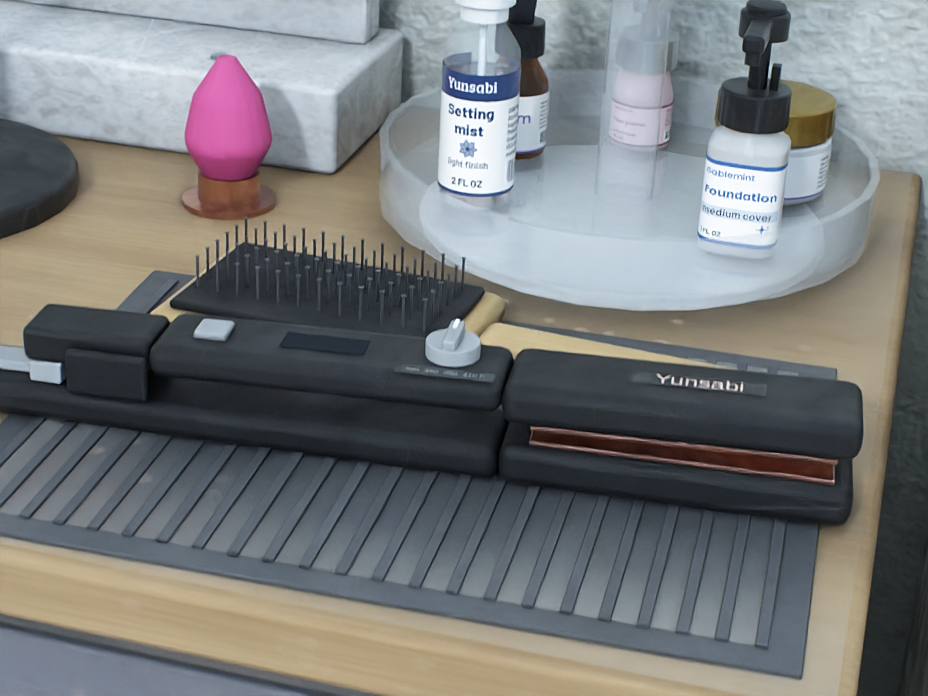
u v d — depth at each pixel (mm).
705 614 546
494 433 614
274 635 544
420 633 534
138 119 888
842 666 528
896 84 903
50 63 888
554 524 586
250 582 554
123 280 752
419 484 608
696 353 709
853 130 919
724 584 561
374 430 612
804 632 540
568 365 606
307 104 859
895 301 769
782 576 567
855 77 907
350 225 818
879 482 629
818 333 736
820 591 564
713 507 596
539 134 857
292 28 926
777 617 546
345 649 539
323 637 539
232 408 621
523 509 594
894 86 903
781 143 746
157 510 585
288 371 604
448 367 603
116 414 624
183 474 607
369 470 615
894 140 915
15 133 863
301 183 862
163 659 580
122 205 827
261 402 626
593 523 588
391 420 618
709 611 547
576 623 539
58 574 558
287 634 542
